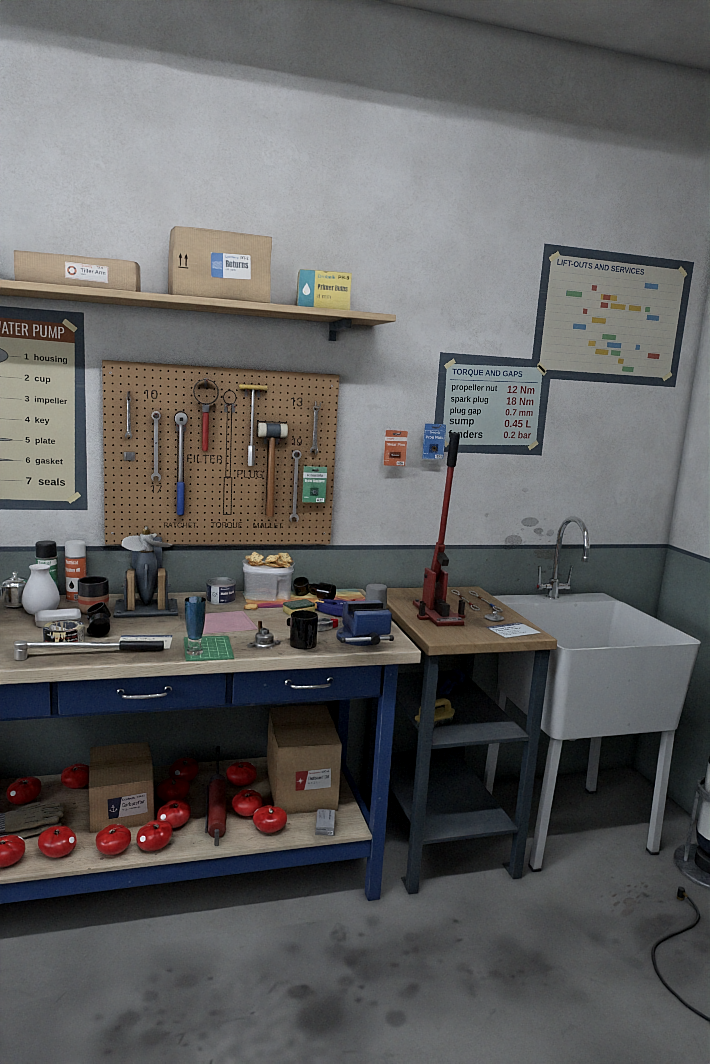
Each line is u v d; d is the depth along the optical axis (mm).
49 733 2563
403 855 2595
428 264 2554
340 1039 1856
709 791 2540
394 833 2718
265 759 2720
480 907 2359
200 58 2224
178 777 2452
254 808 2331
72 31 2121
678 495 3034
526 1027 1924
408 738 2965
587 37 2478
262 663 2010
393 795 2968
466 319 2636
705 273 2855
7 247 2198
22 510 2376
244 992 1979
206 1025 1873
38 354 2285
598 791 3092
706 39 2441
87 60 2147
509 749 3113
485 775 2928
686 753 2986
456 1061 1815
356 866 2521
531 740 2390
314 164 2379
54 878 2058
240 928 2207
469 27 2414
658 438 2966
